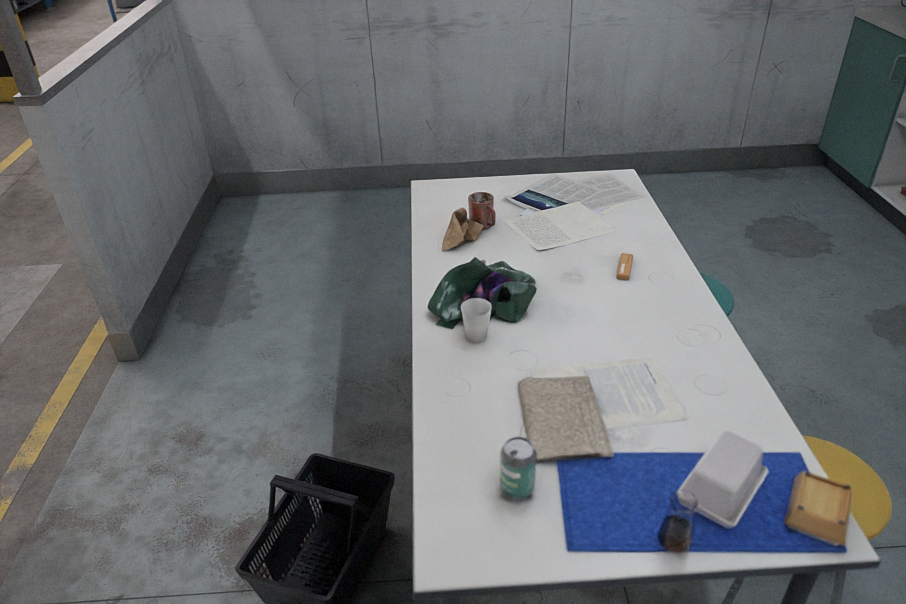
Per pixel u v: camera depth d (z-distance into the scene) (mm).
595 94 3880
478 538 1258
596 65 3788
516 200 2330
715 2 3635
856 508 1630
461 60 3733
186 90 3642
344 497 1837
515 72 3786
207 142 3914
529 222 2205
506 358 1666
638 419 1487
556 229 2161
